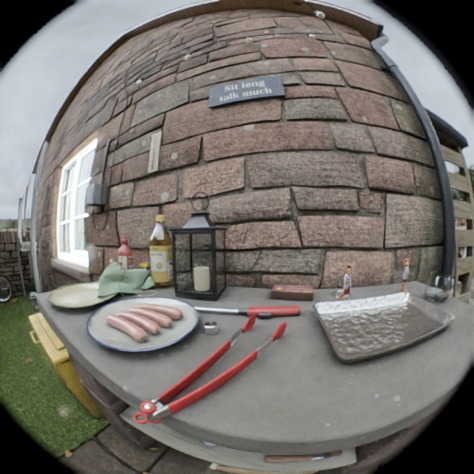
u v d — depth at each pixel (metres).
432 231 0.332
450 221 0.238
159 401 0.118
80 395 0.380
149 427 0.277
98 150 0.936
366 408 0.071
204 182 0.653
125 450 0.251
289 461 0.142
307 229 0.533
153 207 0.738
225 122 0.617
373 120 0.407
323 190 0.512
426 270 0.348
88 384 0.321
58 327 0.213
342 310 0.318
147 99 0.773
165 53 0.749
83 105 1.197
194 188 0.671
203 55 0.643
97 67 1.262
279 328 0.255
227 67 0.609
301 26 0.420
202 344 0.256
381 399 0.070
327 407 0.097
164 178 0.718
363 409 0.072
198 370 0.172
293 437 0.072
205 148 0.643
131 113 0.817
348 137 0.460
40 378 0.413
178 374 0.178
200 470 0.230
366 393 0.092
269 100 0.547
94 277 0.941
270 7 0.416
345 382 0.125
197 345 0.253
